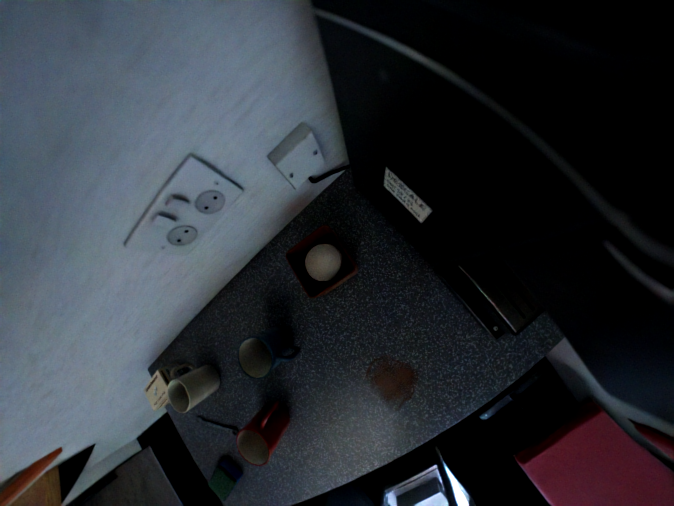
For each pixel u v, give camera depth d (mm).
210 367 424
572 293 93
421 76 87
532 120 59
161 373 414
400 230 323
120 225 175
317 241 358
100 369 334
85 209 138
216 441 420
